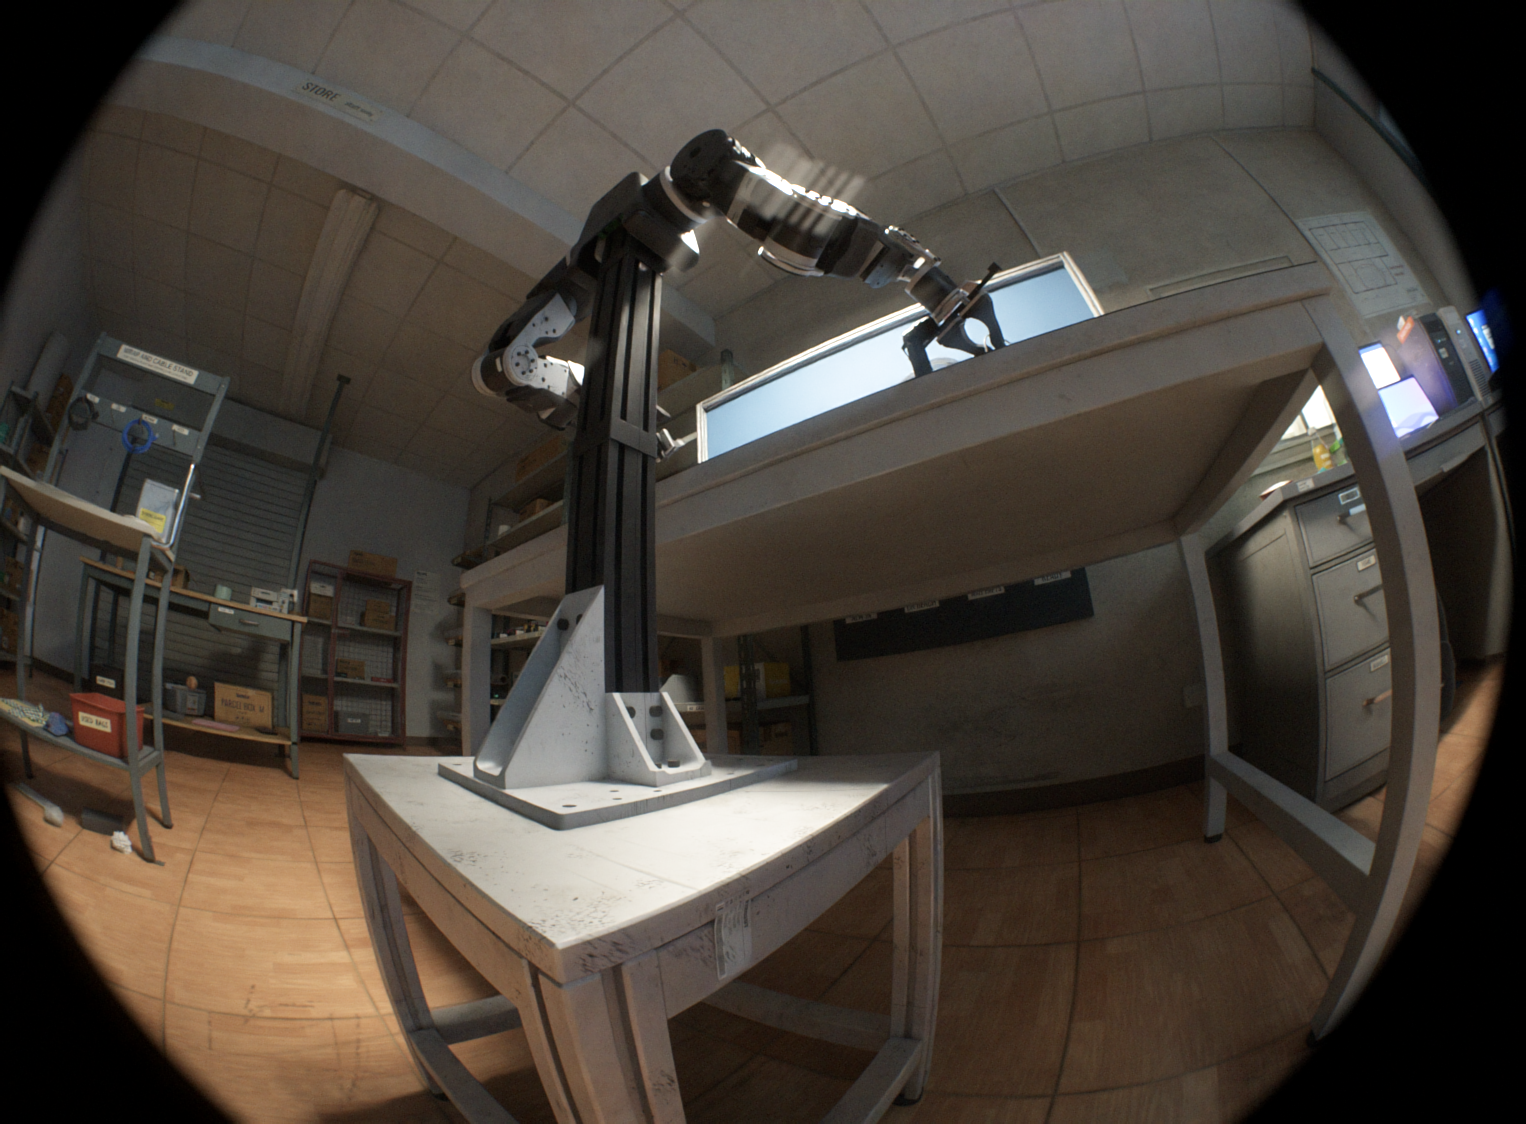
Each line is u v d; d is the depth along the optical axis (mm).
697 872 163
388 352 2593
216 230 1112
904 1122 204
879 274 493
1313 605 452
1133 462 529
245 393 2448
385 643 3614
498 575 863
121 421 522
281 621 1640
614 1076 82
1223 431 426
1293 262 763
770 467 515
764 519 533
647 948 117
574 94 1317
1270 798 317
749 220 423
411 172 1291
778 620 1404
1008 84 1201
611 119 1472
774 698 1682
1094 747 1185
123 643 1366
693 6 993
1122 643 1214
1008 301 1208
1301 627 492
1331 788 302
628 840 207
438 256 1989
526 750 291
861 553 875
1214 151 958
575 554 433
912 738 1589
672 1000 116
